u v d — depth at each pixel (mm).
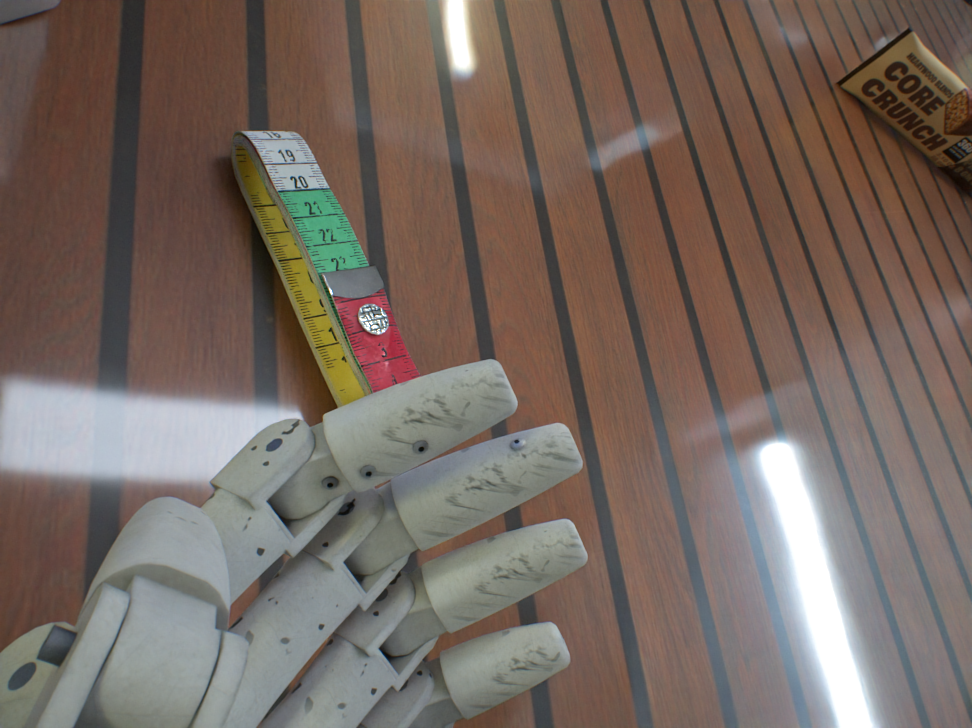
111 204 235
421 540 145
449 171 328
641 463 319
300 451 129
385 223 295
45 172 228
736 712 292
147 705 70
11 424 195
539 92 391
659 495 317
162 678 71
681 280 392
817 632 337
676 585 302
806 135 562
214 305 240
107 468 203
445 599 151
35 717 69
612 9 473
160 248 238
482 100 361
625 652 274
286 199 249
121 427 210
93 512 197
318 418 244
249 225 260
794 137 548
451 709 162
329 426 130
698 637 297
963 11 1046
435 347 283
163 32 273
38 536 188
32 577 184
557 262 343
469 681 159
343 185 291
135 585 79
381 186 302
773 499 359
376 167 304
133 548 85
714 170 460
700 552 317
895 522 411
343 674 145
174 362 226
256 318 247
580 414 311
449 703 160
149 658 71
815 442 399
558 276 339
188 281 239
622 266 369
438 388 130
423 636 155
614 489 304
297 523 133
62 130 236
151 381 219
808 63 626
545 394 305
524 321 315
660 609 292
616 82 438
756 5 614
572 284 342
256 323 246
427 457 133
